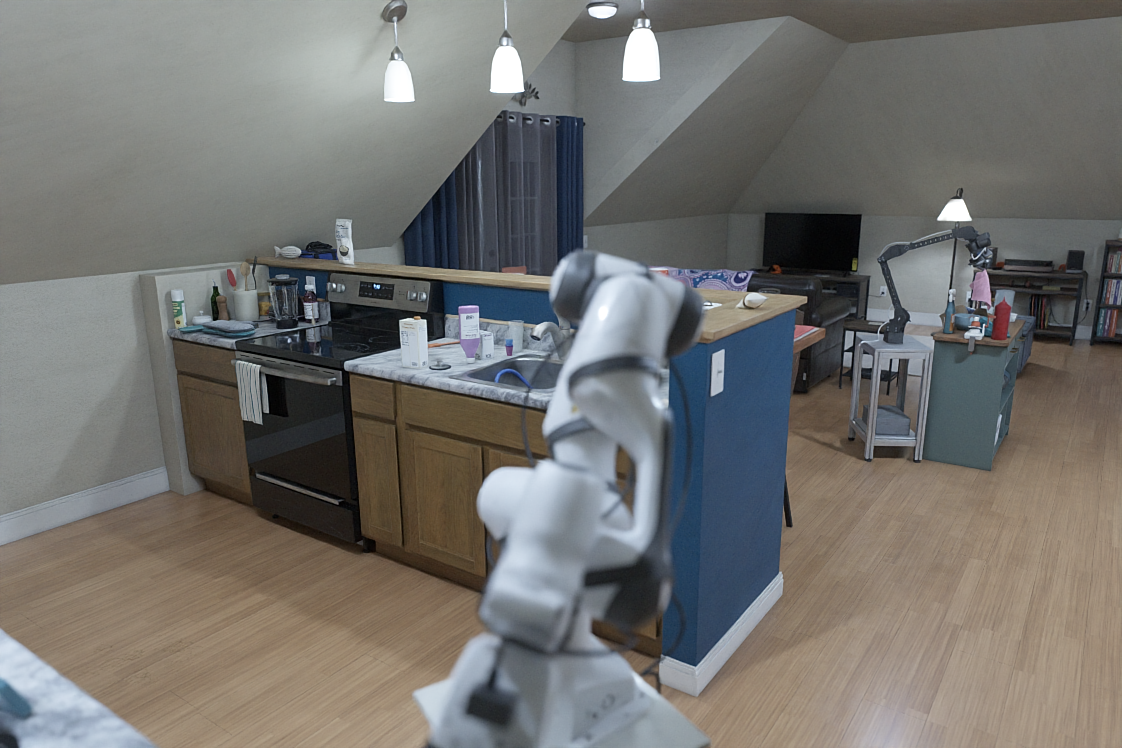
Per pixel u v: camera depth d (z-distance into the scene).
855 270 9.034
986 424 4.493
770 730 2.428
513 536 0.787
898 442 4.653
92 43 2.758
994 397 4.440
